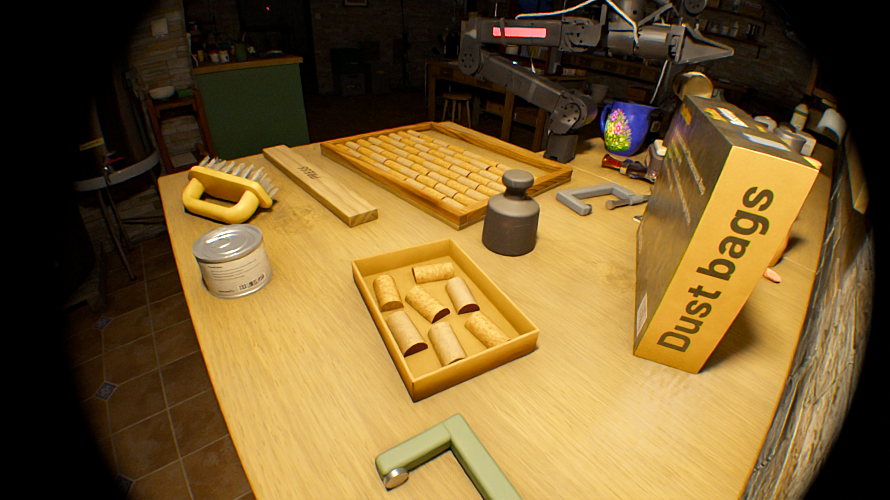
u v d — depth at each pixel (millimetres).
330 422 255
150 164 1507
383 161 646
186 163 1731
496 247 445
